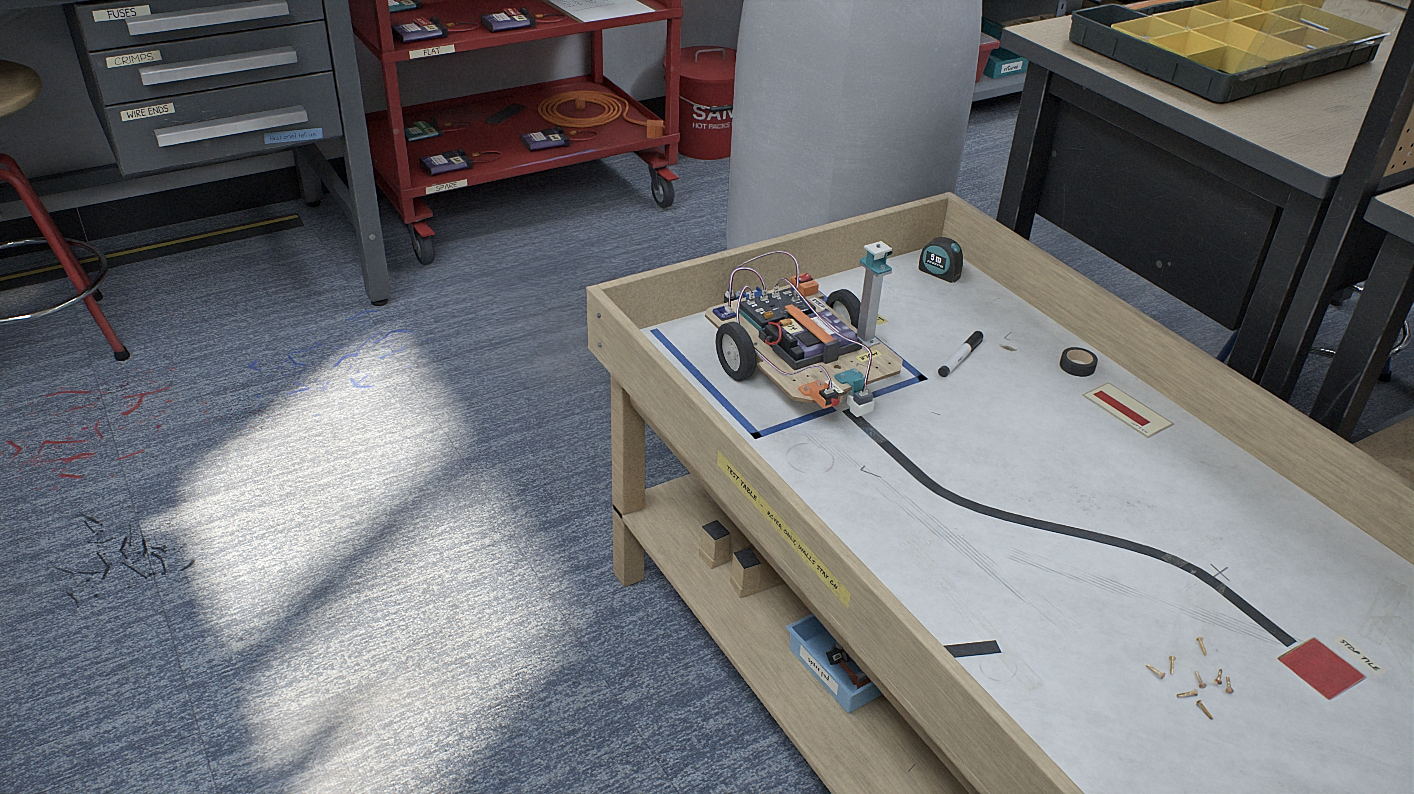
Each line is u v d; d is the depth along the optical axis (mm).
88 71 2428
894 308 1978
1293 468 1637
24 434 2429
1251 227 1797
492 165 3081
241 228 3139
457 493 2334
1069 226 2124
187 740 1842
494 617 2074
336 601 2090
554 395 2610
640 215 3311
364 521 2259
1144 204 1963
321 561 2168
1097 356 1884
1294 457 1631
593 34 3471
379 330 2791
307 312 2842
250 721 1875
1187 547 1529
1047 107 2044
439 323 2826
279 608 2071
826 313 1805
